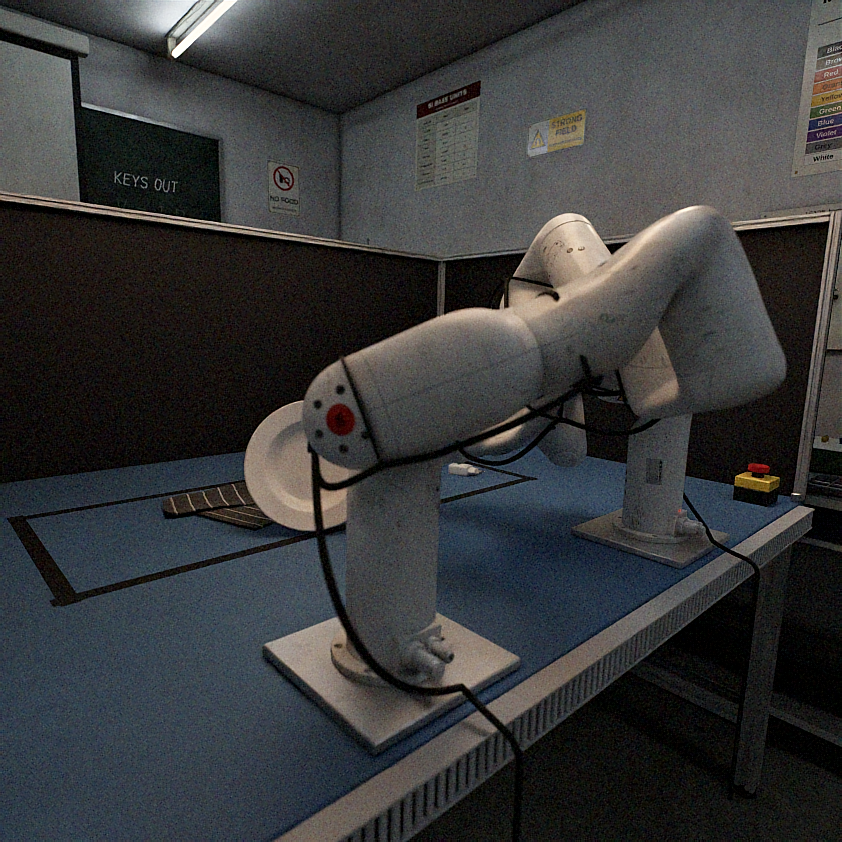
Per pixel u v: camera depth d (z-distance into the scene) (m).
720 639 2.071
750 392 0.468
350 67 2.918
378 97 3.278
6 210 1.181
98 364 1.334
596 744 1.525
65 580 0.780
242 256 1.532
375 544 0.540
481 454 0.779
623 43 2.186
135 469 1.383
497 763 0.522
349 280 1.772
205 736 0.491
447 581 0.806
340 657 0.575
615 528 0.994
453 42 2.640
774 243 1.261
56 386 1.283
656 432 0.929
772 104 1.840
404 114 3.129
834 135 1.727
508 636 0.664
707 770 1.443
